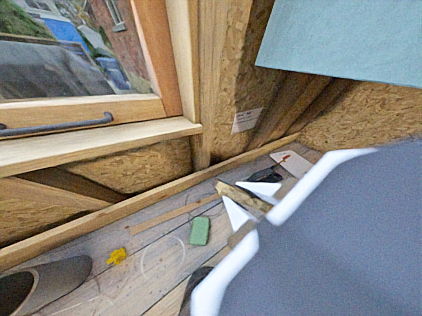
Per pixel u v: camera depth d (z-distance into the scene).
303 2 0.111
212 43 0.127
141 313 0.211
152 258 0.269
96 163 0.229
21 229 0.263
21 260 0.239
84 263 0.239
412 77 0.091
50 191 0.168
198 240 0.287
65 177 0.199
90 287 0.229
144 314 0.211
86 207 0.238
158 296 0.228
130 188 0.356
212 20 0.112
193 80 0.148
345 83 0.459
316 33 0.115
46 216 0.271
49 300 0.185
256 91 0.302
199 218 0.326
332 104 0.542
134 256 0.268
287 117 0.562
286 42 0.134
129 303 0.219
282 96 0.347
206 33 0.118
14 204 0.209
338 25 0.103
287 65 0.145
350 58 0.108
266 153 0.624
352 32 0.100
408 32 0.084
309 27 0.116
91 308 0.211
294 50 0.133
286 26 0.128
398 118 0.430
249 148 0.581
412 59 0.087
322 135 0.634
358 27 0.097
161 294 0.230
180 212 0.349
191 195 0.398
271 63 0.156
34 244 0.219
